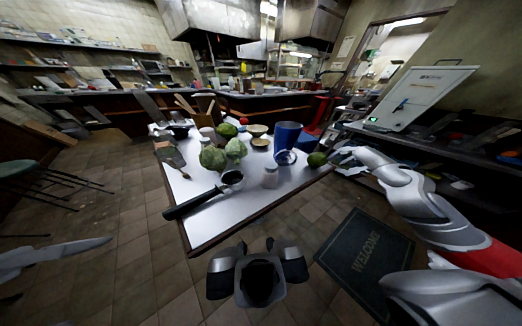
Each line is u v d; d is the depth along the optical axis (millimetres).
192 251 224
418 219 185
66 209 1102
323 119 3097
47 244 880
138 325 615
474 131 911
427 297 77
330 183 1474
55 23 1787
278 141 381
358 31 1864
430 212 155
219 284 313
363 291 734
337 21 1872
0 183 1126
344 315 661
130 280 744
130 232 962
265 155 494
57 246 109
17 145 1424
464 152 786
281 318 646
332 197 1304
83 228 975
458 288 77
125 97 1696
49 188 1283
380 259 867
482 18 703
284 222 1068
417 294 82
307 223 1066
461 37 771
